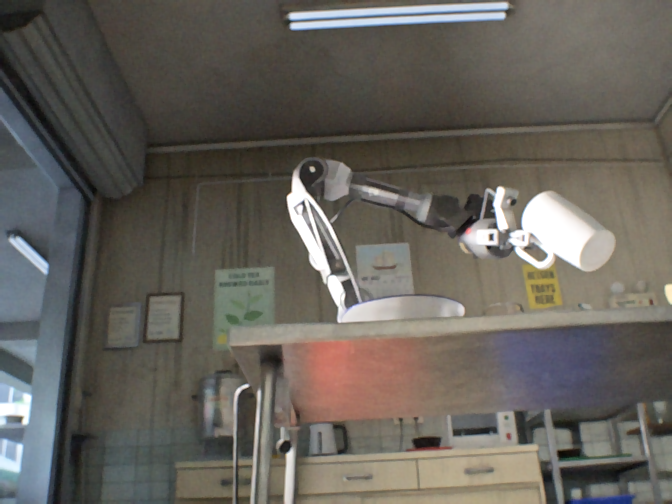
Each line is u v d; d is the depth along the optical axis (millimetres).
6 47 2778
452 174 4343
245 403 3583
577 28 3606
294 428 1278
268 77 3920
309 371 971
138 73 3832
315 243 1232
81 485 3601
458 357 934
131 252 4213
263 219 4268
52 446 3370
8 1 2734
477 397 1211
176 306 4041
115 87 3632
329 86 4021
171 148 4499
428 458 3180
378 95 4120
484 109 4291
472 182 4312
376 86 4037
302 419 1341
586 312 833
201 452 3454
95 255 4180
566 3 3428
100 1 3300
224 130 4404
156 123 4296
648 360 1014
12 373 10219
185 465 3187
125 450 3702
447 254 4110
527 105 4262
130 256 4202
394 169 4378
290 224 4244
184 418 3764
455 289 4013
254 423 3736
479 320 833
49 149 3450
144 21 3448
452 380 1069
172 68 3807
